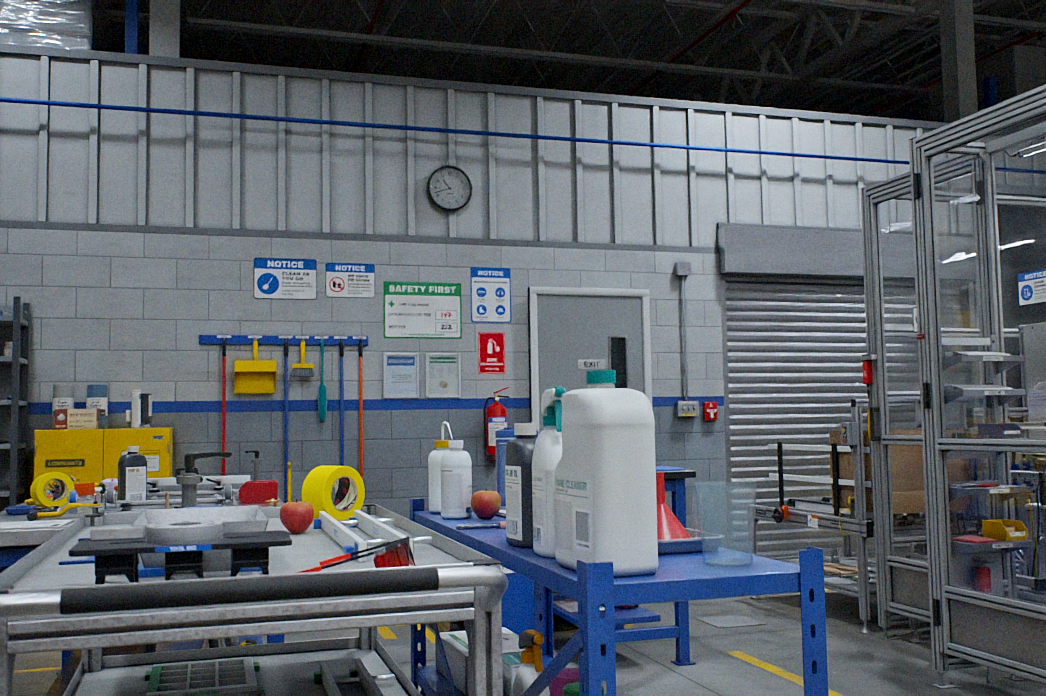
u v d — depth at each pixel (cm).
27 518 311.1
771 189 807.9
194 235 673.4
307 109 704.6
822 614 143.4
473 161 737.0
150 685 200.8
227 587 120.2
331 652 239.8
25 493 627.4
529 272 740.1
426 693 234.1
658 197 775.4
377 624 134.6
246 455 672.7
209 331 671.7
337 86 711.9
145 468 364.2
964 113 914.6
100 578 131.4
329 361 693.2
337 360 694.8
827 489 803.1
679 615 463.9
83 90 662.7
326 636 536.8
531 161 750.1
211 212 680.6
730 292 796.3
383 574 126.0
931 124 854.3
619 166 770.7
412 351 710.5
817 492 800.3
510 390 729.2
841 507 555.3
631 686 425.6
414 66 1329.0
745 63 1309.9
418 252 717.0
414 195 719.8
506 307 732.7
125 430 612.4
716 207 792.3
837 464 555.3
